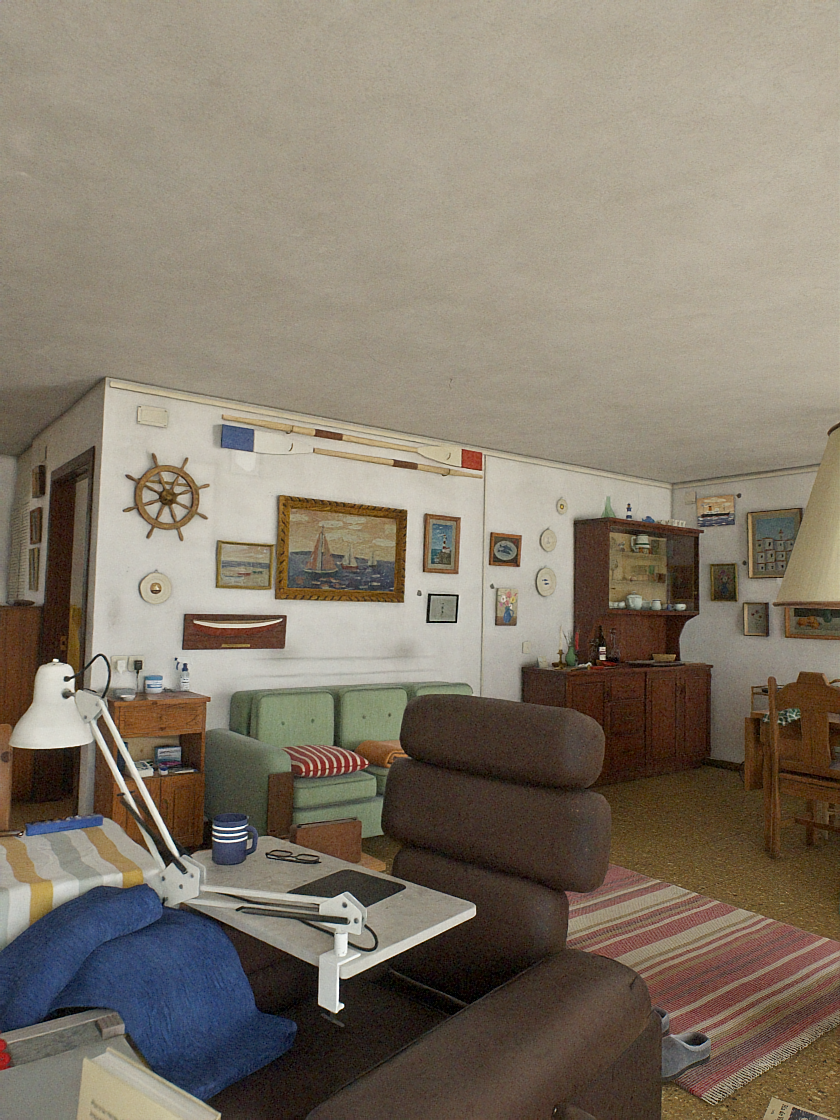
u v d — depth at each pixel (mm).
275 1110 1224
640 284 2730
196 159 2016
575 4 1463
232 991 1436
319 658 4718
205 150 1975
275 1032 1391
